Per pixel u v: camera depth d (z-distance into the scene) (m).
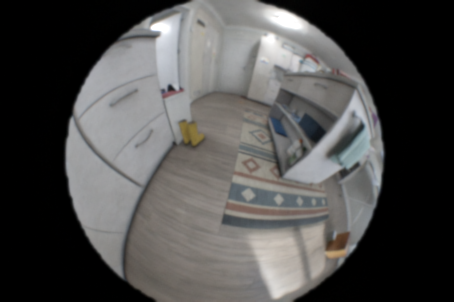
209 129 0.963
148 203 0.399
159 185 0.500
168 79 0.964
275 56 0.946
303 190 0.603
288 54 0.779
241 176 0.643
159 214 0.380
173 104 0.496
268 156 0.816
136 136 0.285
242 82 2.163
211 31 0.537
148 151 0.396
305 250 0.228
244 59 1.506
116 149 0.182
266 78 1.539
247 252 0.307
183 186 0.537
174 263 0.196
